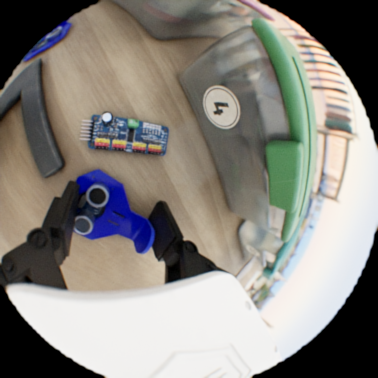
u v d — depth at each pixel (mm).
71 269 87
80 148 74
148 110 91
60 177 71
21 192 53
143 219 105
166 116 99
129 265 120
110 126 78
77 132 70
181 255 70
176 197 126
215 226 172
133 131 86
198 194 139
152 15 52
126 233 101
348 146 935
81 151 75
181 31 74
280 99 100
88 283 99
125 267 118
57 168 61
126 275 121
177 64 88
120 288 122
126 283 124
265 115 132
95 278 103
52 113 55
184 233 145
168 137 106
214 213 162
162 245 83
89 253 95
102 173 82
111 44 55
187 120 110
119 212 94
